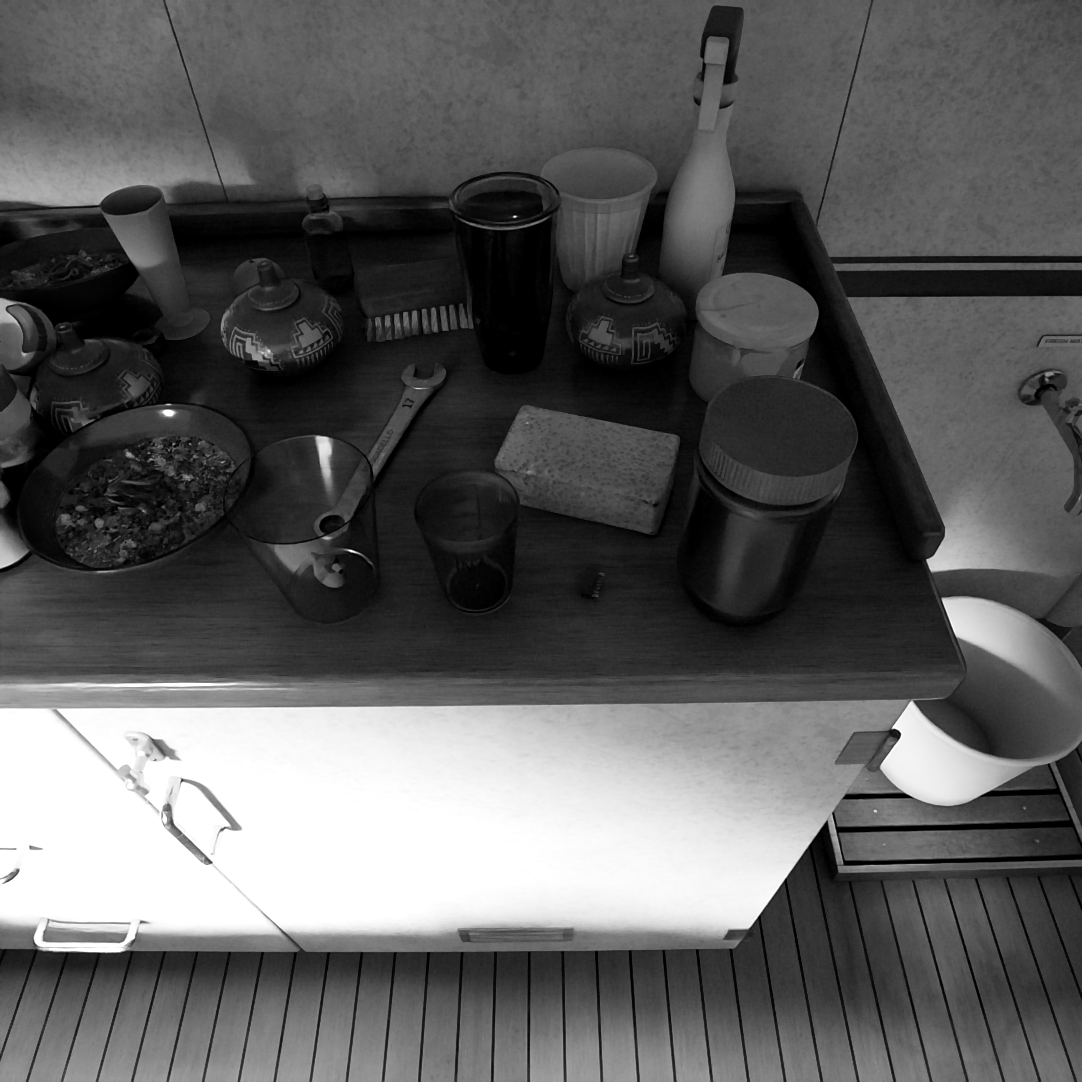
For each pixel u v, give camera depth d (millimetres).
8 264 774
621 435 600
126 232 670
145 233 675
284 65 752
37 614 556
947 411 1091
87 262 767
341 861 827
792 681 521
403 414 671
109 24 722
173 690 526
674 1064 1138
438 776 661
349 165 828
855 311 968
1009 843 1282
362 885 890
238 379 715
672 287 734
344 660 529
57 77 756
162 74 756
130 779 587
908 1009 1175
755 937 1244
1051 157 820
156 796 694
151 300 797
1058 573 1377
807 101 780
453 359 727
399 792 686
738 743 616
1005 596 1429
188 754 628
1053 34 730
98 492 583
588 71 759
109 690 526
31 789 683
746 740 612
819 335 742
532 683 522
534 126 799
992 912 1258
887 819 1312
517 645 534
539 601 557
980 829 1298
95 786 678
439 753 627
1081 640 1572
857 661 522
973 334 993
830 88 770
